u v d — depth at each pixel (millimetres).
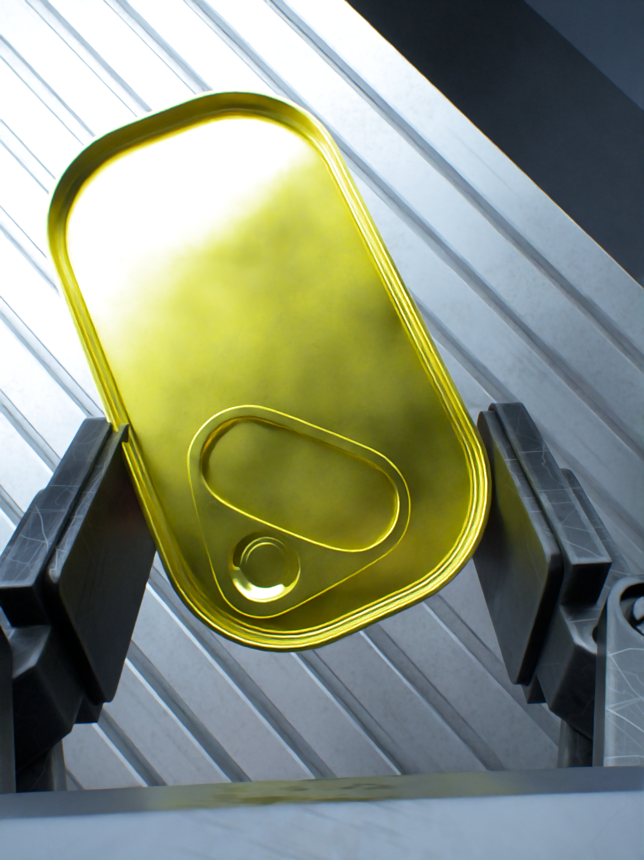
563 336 335
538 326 336
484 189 345
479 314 338
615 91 1306
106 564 90
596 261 339
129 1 365
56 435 340
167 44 362
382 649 333
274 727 324
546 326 336
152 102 358
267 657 324
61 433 340
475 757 316
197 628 338
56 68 362
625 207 1280
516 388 333
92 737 323
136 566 104
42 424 341
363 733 319
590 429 330
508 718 316
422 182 347
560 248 340
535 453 90
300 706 320
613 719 58
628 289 337
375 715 319
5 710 63
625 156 1291
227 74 358
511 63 1321
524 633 84
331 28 358
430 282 341
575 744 78
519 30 1328
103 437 96
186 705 324
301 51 358
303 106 361
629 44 1936
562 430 330
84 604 81
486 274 340
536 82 1315
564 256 340
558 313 337
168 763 320
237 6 362
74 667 82
